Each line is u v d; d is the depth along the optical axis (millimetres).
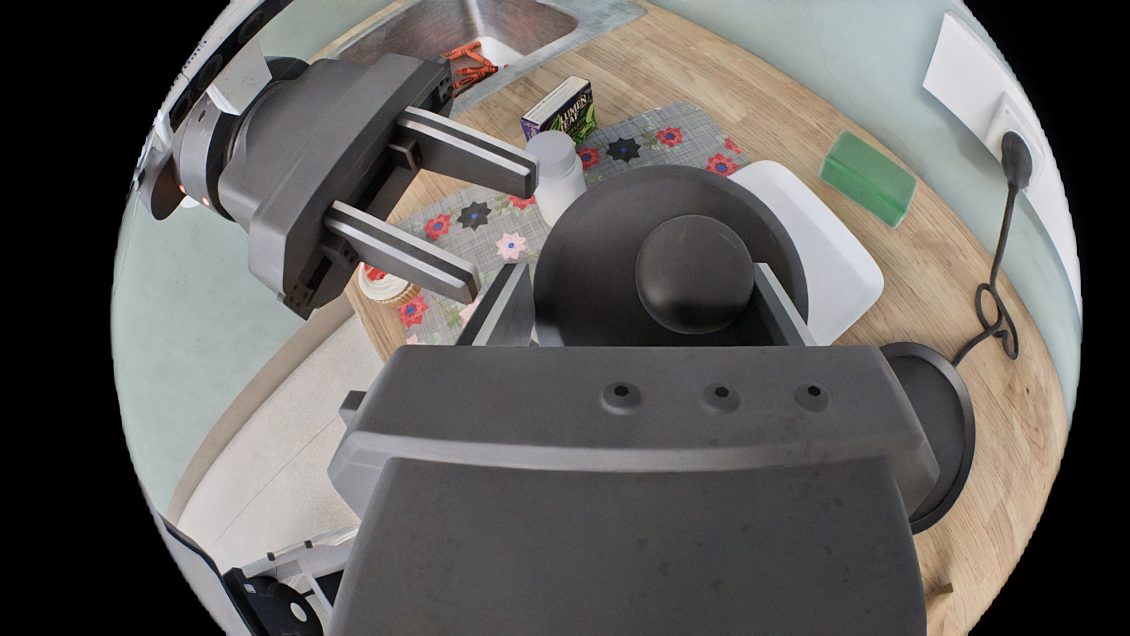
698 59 541
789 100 499
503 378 72
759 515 52
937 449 314
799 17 426
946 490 297
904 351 350
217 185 140
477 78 812
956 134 345
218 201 145
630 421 64
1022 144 184
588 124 482
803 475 56
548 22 676
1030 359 335
